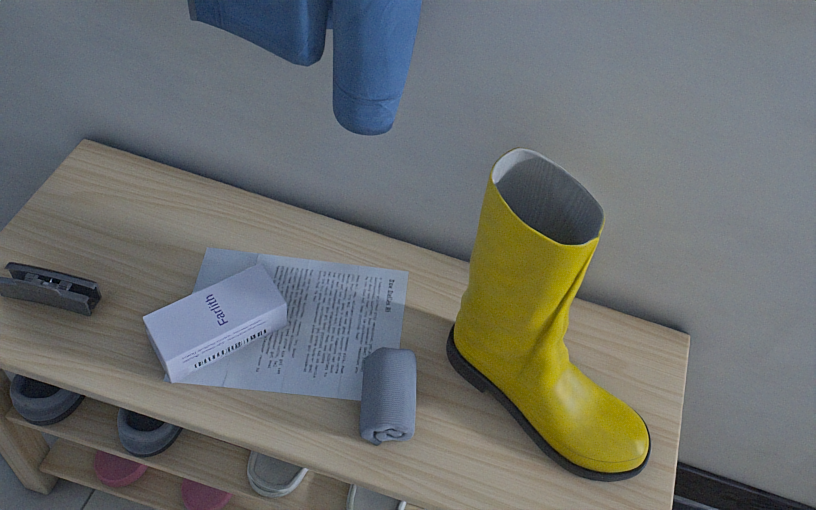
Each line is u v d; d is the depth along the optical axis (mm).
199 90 931
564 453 856
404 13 656
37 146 1098
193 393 848
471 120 854
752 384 1071
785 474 1218
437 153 905
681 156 815
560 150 853
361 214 1023
